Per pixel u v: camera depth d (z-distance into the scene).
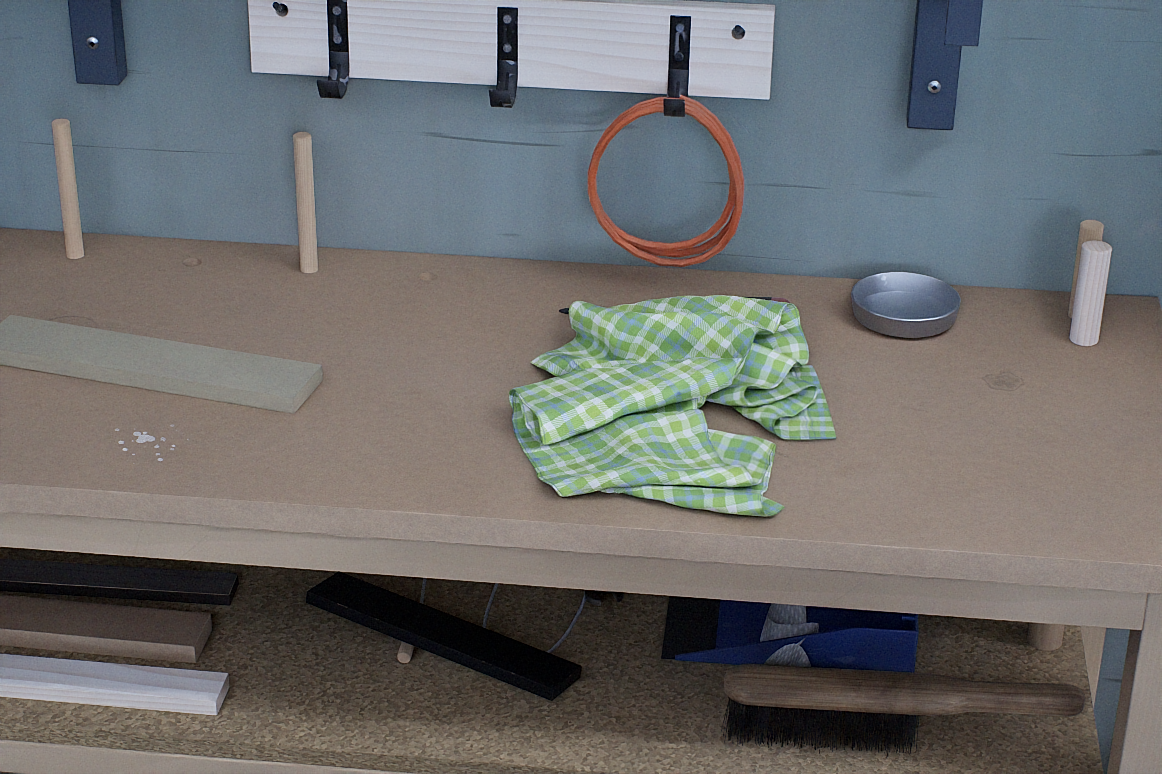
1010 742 1.781
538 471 1.679
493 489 1.658
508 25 1.886
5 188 2.042
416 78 1.919
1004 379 1.823
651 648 1.889
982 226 1.952
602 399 1.719
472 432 1.734
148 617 1.888
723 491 1.629
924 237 1.964
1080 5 1.845
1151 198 1.922
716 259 1.997
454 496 1.649
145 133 1.998
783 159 1.942
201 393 1.773
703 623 1.911
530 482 1.668
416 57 1.910
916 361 1.849
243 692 1.826
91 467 1.679
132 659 1.864
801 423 1.748
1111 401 1.793
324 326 1.891
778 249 1.985
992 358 1.856
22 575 1.953
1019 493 1.664
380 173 1.992
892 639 1.837
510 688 1.836
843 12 1.871
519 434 1.728
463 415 1.757
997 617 1.628
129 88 1.979
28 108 1.999
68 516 1.676
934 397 1.794
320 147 1.986
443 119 1.959
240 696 1.821
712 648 1.878
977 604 1.624
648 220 1.985
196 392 1.774
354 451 1.705
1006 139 1.910
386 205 2.007
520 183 1.982
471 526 1.628
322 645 1.886
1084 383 1.819
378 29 1.902
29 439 1.714
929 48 1.847
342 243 2.031
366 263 2.002
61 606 1.901
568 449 1.707
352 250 2.026
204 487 1.655
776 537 1.605
